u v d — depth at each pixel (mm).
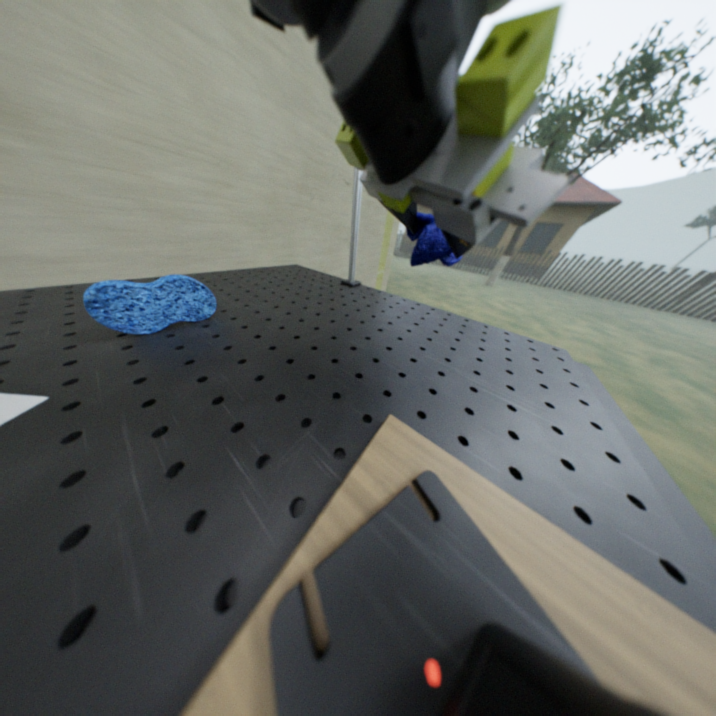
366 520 109
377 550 92
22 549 95
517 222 88
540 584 94
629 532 129
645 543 124
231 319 335
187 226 578
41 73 330
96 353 222
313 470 142
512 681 56
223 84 498
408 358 286
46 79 335
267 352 260
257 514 117
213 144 537
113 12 352
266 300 423
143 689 70
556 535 111
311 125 713
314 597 84
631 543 124
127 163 442
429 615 77
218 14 441
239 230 694
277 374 226
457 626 76
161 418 163
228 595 97
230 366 229
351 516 109
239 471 136
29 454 130
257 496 125
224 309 361
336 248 1144
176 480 127
